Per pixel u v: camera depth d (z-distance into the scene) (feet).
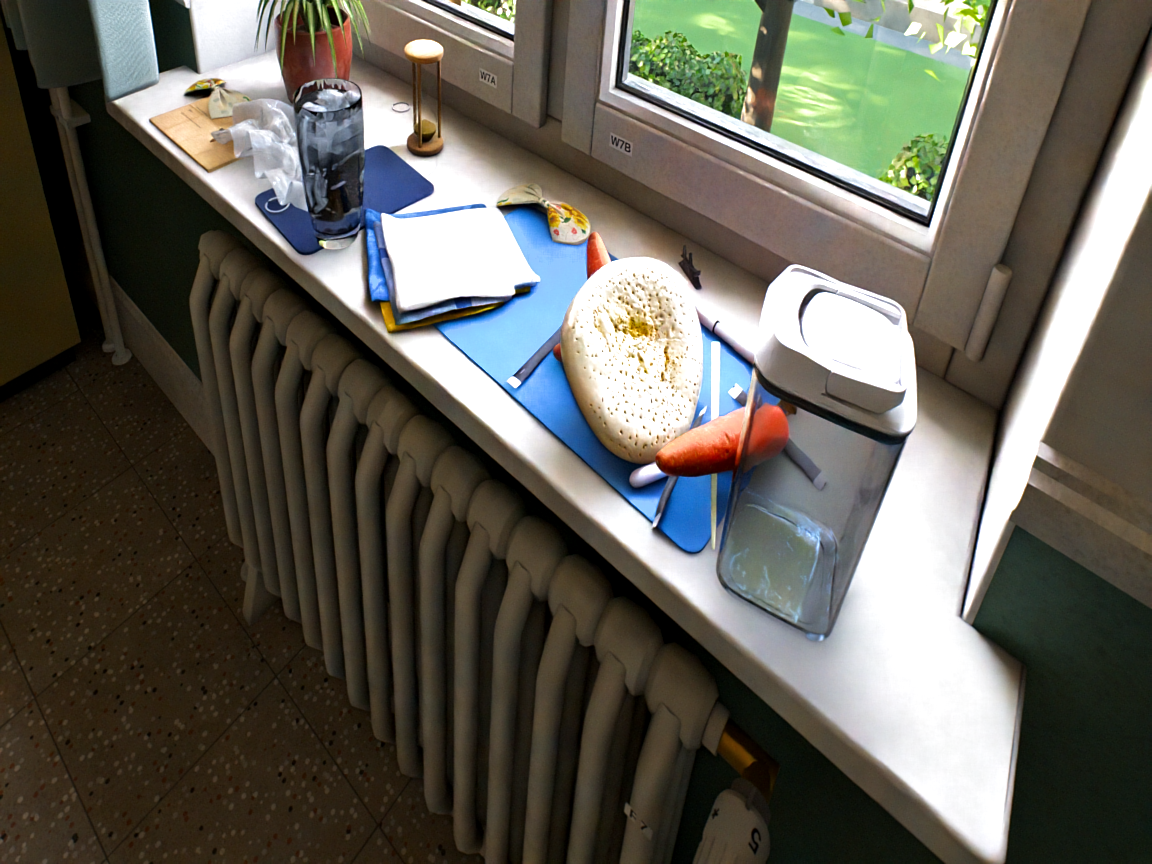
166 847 3.579
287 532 3.610
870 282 2.444
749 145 2.721
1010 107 2.036
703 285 2.733
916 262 2.325
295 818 3.710
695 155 2.768
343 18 3.689
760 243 2.684
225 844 3.606
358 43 4.157
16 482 5.092
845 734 1.547
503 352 2.359
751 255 2.807
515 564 2.395
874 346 1.513
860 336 1.530
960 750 1.537
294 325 3.134
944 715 1.590
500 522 2.461
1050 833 1.780
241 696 4.135
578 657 2.386
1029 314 2.212
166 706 4.065
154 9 4.012
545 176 3.275
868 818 2.157
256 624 4.455
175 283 5.031
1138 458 1.437
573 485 1.986
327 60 3.491
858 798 2.161
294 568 3.739
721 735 2.036
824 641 1.699
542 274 2.697
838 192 2.512
